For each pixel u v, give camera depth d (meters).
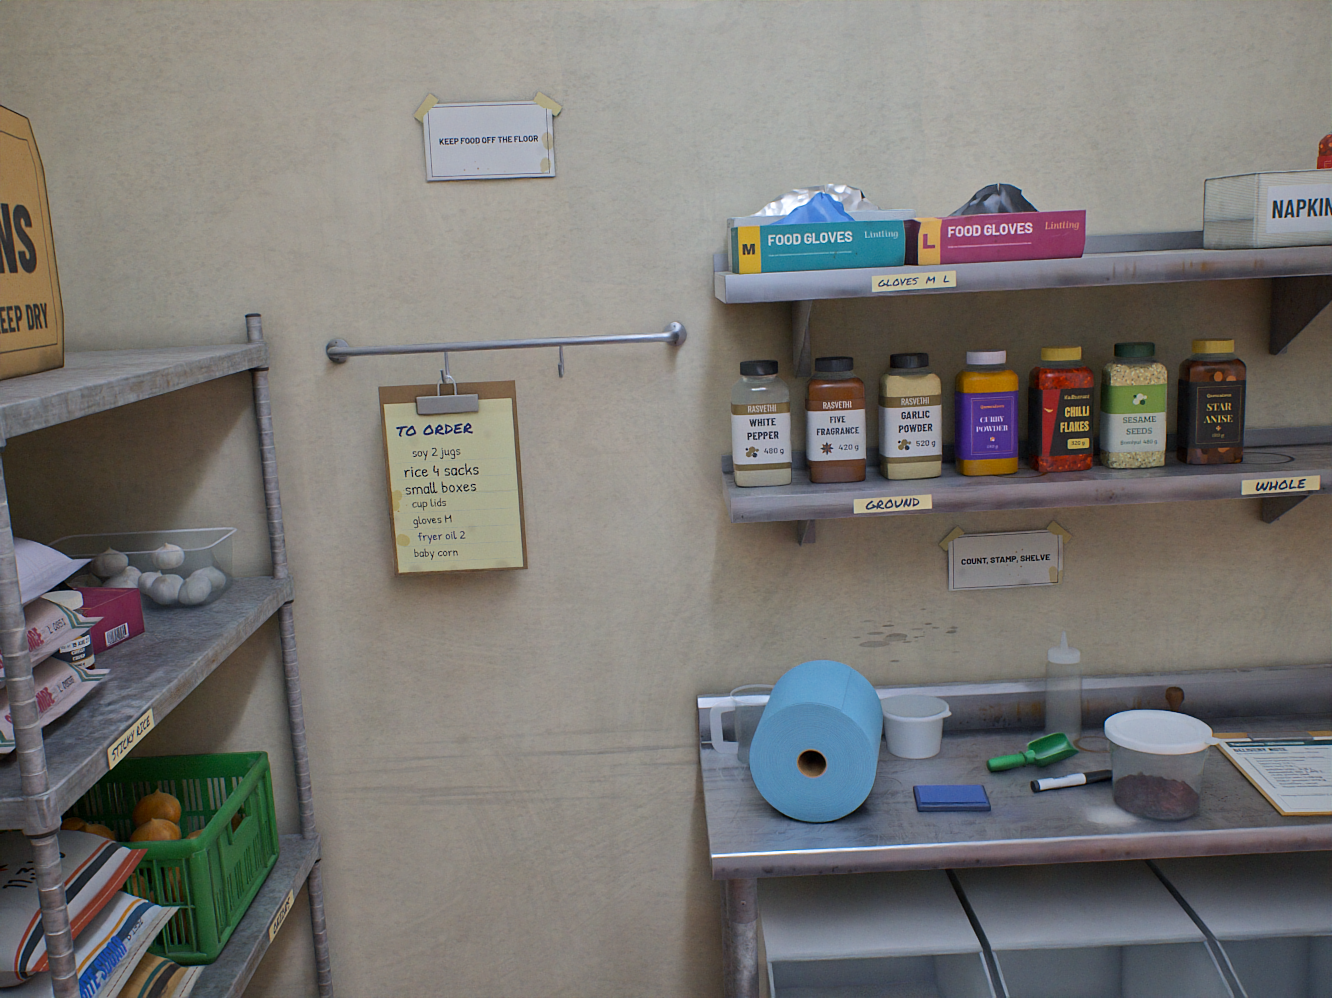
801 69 2.074
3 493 1.256
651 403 2.175
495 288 2.135
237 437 2.178
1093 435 2.193
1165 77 2.082
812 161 2.101
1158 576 2.242
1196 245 2.127
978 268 1.822
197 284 2.129
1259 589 2.249
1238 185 1.888
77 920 1.535
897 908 2.044
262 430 2.128
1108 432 2.043
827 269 1.828
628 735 2.288
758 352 2.160
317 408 2.170
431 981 2.376
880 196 2.113
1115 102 2.089
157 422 2.172
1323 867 2.108
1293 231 1.853
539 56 2.066
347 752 2.289
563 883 2.341
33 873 1.551
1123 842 1.841
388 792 2.304
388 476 2.118
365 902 2.344
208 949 1.859
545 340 2.093
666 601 2.241
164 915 1.719
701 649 2.259
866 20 2.060
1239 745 2.123
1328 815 1.866
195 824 2.312
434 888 2.340
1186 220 2.126
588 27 2.058
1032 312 2.152
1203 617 2.257
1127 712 1.971
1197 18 2.065
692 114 2.085
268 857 2.144
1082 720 2.255
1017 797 1.977
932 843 1.843
